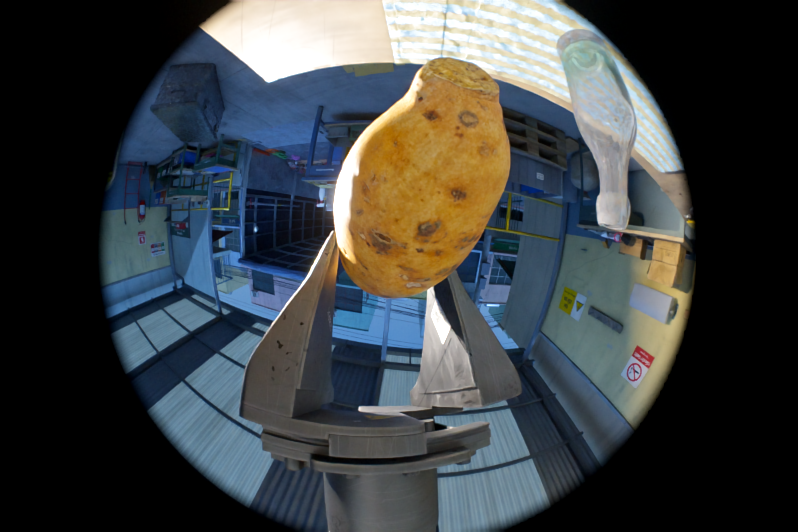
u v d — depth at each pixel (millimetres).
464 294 77
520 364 2200
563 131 1047
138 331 935
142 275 1518
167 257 2275
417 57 152
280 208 3386
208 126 770
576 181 1330
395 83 1043
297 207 3922
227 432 748
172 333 1467
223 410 955
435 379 82
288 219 3750
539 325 2076
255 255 2734
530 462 728
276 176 2987
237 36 66
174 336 1440
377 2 72
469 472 797
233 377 1443
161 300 1968
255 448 747
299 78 897
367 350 2599
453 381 65
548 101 789
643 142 95
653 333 441
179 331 1600
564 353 1499
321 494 550
